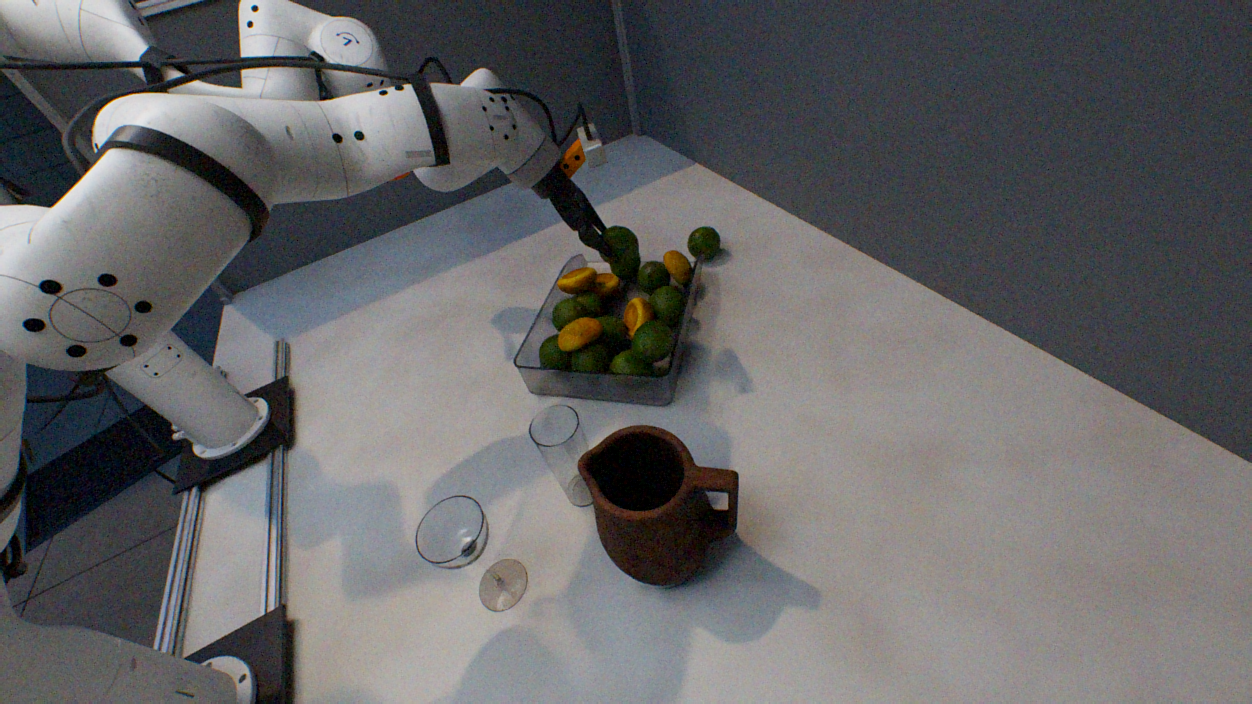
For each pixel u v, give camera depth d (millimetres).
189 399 758
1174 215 513
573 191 683
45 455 2406
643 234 1109
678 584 563
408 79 460
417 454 781
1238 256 484
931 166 726
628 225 1148
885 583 533
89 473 2244
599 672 524
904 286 842
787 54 871
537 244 1164
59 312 284
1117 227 560
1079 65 526
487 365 898
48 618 1758
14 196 590
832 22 764
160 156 301
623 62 1372
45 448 2444
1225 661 440
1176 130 483
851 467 632
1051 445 604
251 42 540
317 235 1279
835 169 891
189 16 957
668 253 905
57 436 2494
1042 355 696
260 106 397
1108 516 538
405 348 978
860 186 859
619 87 1421
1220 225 486
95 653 425
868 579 538
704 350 824
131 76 967
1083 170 565
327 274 1252
